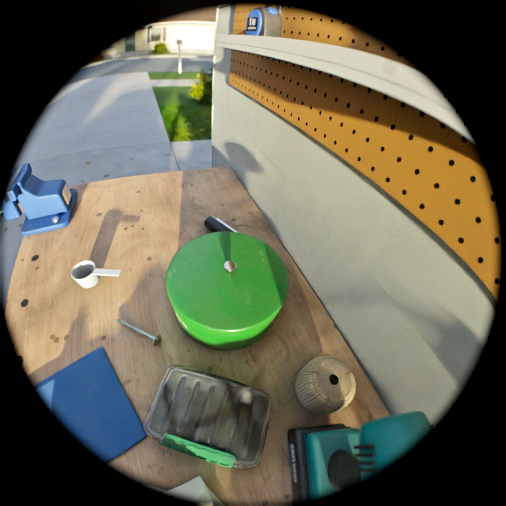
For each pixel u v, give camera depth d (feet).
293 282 1.531
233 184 2.304
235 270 1.171
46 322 1.116
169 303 1.315
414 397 0.904
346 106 0.862
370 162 0.831
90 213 1.764
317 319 1.359
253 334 1.080
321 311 1.400
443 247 0.712
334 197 1.174
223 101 2.400
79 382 0.941
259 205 2.097
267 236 1.820
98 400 0.907
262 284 1.134
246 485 0.777
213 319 0.978
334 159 1.118
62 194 1.607
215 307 1.017
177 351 1.135
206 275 1.129
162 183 2.172
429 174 0.633
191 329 1.066
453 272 0.690
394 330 0.984
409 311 0.878
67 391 0.899
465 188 0.539
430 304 0.787
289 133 1.422
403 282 0.887
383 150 0.765
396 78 0.375
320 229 1.360
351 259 1.171
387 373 1.048
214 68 2.469
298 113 1.161
